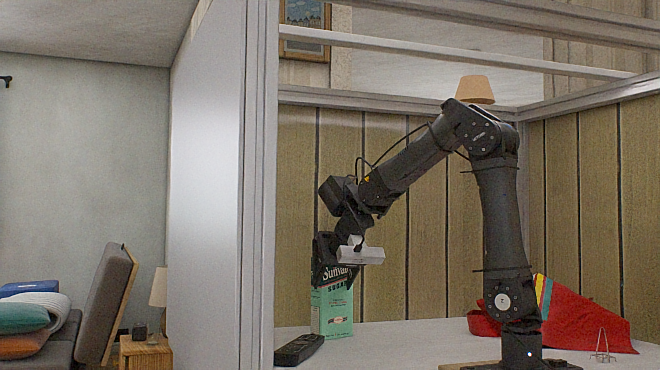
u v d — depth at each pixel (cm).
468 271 158.8
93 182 485.2
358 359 107.6
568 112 148.4
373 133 150.5
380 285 148.9
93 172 485.6
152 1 355.6
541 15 84.7
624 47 93.3
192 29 260.7
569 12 85.5
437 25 392.9
